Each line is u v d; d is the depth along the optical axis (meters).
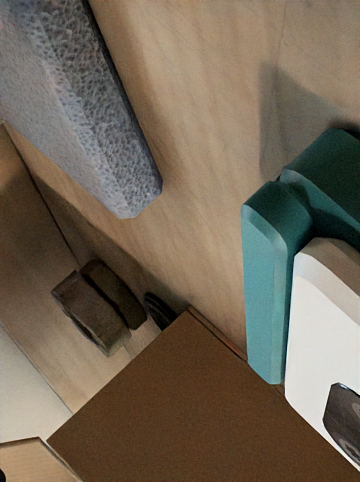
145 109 0.316
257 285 0.230
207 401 0.449
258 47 0.218
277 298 0.228
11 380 0.744
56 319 0.701
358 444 0.259
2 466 0.477
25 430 0.811
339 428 0.264
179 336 0.469
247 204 0.202
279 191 0.202
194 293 0.453
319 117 0.219
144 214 0.420
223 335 0.465
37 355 0.712
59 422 0.849
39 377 0.773
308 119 0.225
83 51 0.290
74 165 0.350
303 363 0.247
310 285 0.198
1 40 0.305
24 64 0.303
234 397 0.447
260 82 0.231
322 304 0.200
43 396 0.798
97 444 0.447
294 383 0.270
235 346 0.461
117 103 0.313
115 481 0.436
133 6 0.260
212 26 0.230
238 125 0.262
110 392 0.460
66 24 0.279
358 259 0.196
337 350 0.215
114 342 0.585
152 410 0.451
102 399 0.459
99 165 0.327
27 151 0.534
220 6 0.218
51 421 0.836
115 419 0.452
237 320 0.423
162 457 0.438
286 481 0.421
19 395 0.767
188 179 0.333
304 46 0.201
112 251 0.543
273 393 0.444
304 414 0.288
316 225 0.208
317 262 0.195
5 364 0.723
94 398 0.460
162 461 0.437
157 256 0.459
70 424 0.455
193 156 0.311
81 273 0.599
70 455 0.447
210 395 0.450
